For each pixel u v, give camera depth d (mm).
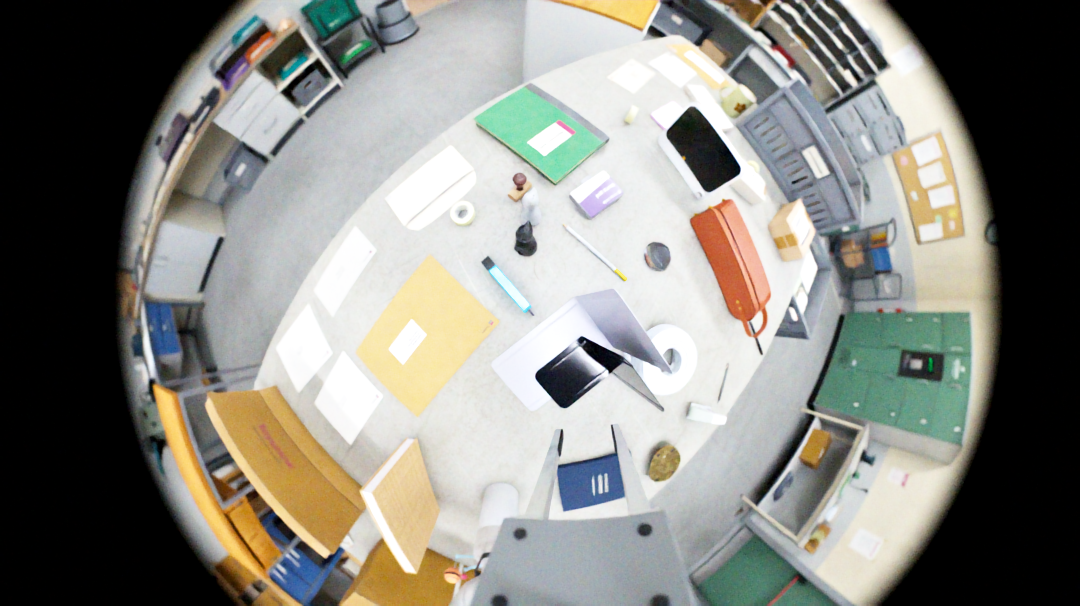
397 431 443
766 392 1539
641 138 561
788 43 777
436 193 471
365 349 439
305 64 620
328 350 420
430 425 458
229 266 864
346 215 1117
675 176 570
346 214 1117
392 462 342
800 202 565
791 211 549
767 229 627
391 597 204
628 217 542
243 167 726
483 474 469
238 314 890
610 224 534
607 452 515
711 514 1442
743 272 474
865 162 833
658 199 557
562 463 498
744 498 1445
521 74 1317
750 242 484
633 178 549
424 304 465
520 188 478
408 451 396
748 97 552
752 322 596
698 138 453
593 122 541
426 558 383
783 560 820
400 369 450
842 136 958
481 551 263
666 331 488
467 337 477
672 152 548
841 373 1428
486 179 496
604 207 515
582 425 509
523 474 484
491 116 477
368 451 425
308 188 1055
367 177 1143
